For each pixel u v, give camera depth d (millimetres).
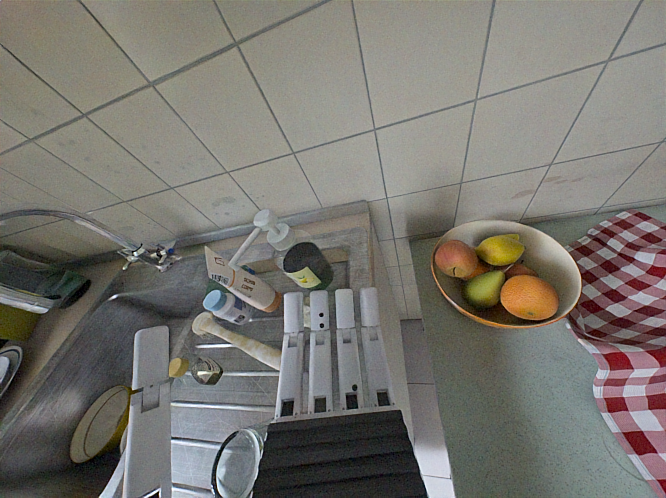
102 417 528
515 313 338
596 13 236
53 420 469
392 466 92
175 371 293
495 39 255
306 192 457
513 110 316
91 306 573
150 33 261
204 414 328
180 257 546
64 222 570
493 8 236
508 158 378
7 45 276
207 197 478
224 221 544
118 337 589
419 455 854
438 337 422
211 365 330
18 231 612
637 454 275
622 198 442
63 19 254
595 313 367
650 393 285
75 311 589
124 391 547
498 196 448
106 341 566
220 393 340
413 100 309
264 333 379
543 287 315
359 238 435
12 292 341
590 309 374
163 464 92
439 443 857
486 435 327
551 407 324
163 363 113
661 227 416
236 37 261
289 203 485
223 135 361
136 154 396
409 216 506
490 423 333
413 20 244
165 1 239
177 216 534
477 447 322
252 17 247
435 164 392
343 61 276
